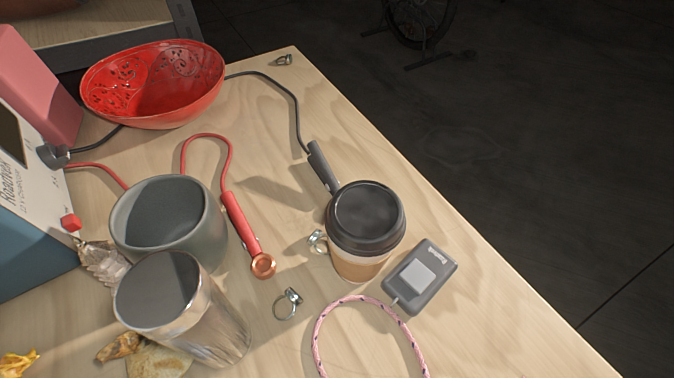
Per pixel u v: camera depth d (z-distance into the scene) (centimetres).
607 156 166.2
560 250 132.8
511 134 175.4
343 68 212.1
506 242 134.6
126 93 45.0
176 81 48.5
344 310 30.0
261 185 38.9
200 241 26.1
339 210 24.5
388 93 196.2
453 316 29.8
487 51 228.2
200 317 17.7
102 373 26.7
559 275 126.1
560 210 145.0
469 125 179.4
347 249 23.3
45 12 52.5
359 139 44.0
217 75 45.7
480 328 29.2
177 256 17.9
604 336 112.9
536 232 137.8
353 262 25.2
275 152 42.3
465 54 225.3
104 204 36.9
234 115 46.7
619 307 119.2
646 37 240.7
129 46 53.5
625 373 106.4
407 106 188.8
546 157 165.2
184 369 25.7
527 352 28.1
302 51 224.3
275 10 262.4
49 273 29.6
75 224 30.9
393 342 28.4
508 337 28.8
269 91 50.4
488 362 27.5
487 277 32.2
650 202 148.6
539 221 141.3
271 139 43.8
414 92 197.3
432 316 29.8
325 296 30.8
